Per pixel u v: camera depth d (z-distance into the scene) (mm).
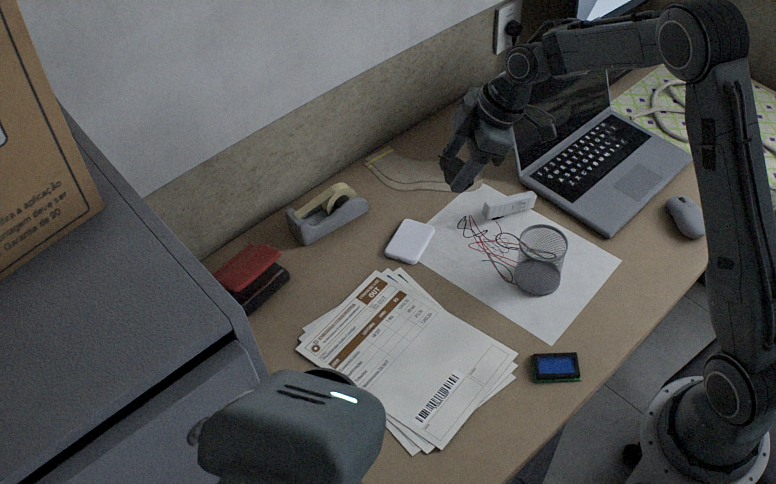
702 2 554
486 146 901
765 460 739
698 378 826
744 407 624
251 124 1133
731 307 620
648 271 1161
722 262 620
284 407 270
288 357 1074
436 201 1297
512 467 932
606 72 1398
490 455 947
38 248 460
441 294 1147
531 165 1322
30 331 415
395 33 1257
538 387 1018
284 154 1231
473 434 971
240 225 1252
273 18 1035
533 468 1270
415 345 1075
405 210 1284
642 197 1262
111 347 405
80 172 457
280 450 253
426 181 1330
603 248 1201
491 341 1074
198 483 469
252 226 1278
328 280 1178
